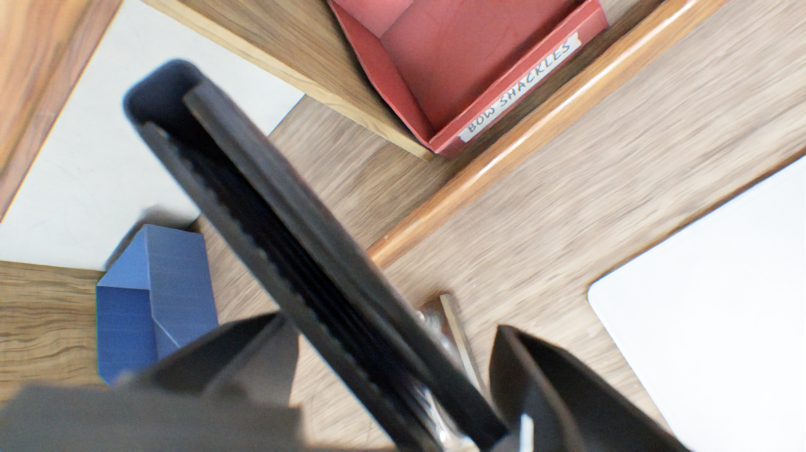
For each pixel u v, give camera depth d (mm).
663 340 234
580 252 275
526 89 312
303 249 125
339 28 379
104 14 107
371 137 413
